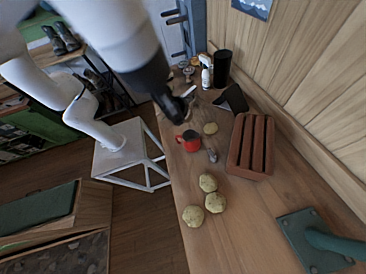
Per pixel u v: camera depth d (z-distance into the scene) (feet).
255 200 1.528
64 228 2.960
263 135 1.547
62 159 6.281
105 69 5.393
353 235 1.231
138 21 0.385
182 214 1.595
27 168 6.405
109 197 4.642
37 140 6.476
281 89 1.726
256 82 2.158
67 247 3.827
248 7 1.767
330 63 1.138
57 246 3.820
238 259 1.292
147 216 4.228
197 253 1.375
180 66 3.264
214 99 2.543
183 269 3.392
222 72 2.322
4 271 3.446
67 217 3.284
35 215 3.347
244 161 1.418
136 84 0.555
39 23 3.831
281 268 1.207
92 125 1.835
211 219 1.511
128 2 0.343
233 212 1.507
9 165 6.767
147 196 4.570
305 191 1.483
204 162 1.896
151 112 6.862
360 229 1.242
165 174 3.303
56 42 3.755
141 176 5.019
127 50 0.418
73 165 5.952
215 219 1.504
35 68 1.208
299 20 1.255
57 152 6.603
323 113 1.331
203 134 2.157
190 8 2.886
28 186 5.802
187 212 1.543
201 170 1.842
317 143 1.462
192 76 3.089
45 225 3.273
